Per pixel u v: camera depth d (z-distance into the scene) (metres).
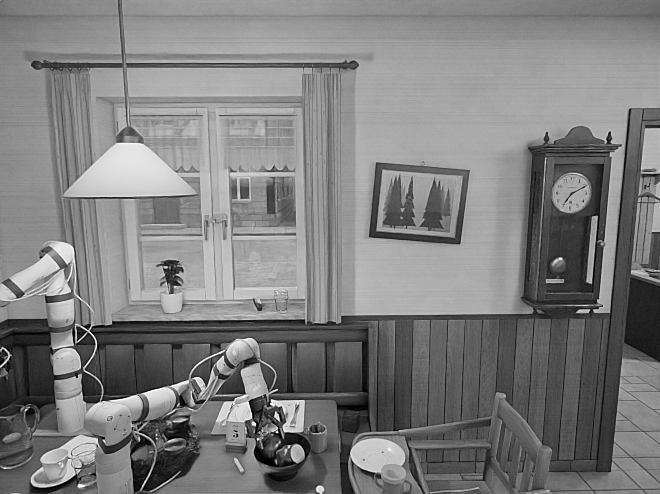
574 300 2.284
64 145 2.182
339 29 2.196
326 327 2.351
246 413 1.813
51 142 2.254
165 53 2.199
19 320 2.384
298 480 1.428
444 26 2.203
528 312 2.435
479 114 2.270
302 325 2.359
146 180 1.283
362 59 2.220
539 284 2.248
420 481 1.445
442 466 2.559
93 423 1.225
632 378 3.785
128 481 1.282
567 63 2.240
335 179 2.210
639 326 4.364
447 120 2.272
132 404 1.368
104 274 2.259
